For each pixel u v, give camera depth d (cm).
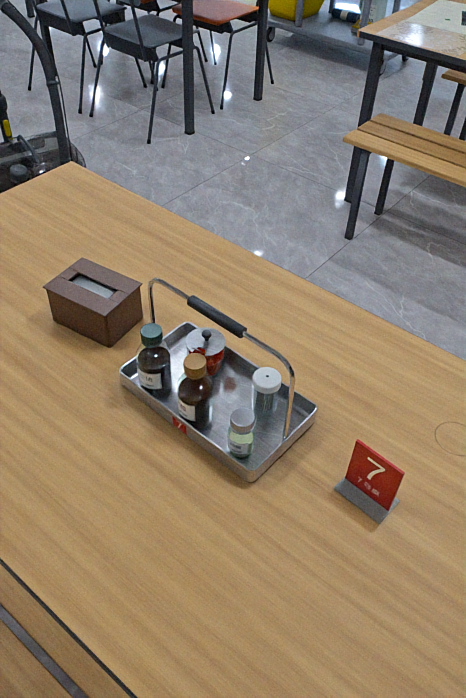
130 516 83.3
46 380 100.4
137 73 386.6
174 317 112.4
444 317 228.3
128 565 78.3
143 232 131.6
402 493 87.3
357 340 109.6
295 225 269.1
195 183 292.1
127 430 93.7
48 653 99.4
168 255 126.0
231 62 405.1
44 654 140.0
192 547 80.4
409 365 105.6
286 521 83.5
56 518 82.7
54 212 136.0
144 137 324.4
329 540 81.7
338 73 397.4
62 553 79.2
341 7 499.6
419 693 68.8
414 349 108.4
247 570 78.4
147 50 300.5
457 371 104.9
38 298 115.0
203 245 128.9
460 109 363.1
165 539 81.1
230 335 109.5
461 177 215.8
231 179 295.9
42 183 144.7
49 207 137.4
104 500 84.9
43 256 124.4
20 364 102.8
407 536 82.5
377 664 70.8
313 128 338.6
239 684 68.8
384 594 76.7
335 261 251.1
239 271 122.9
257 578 77.7
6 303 113.7
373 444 93.3
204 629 73.0
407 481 88.7
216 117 344.6
